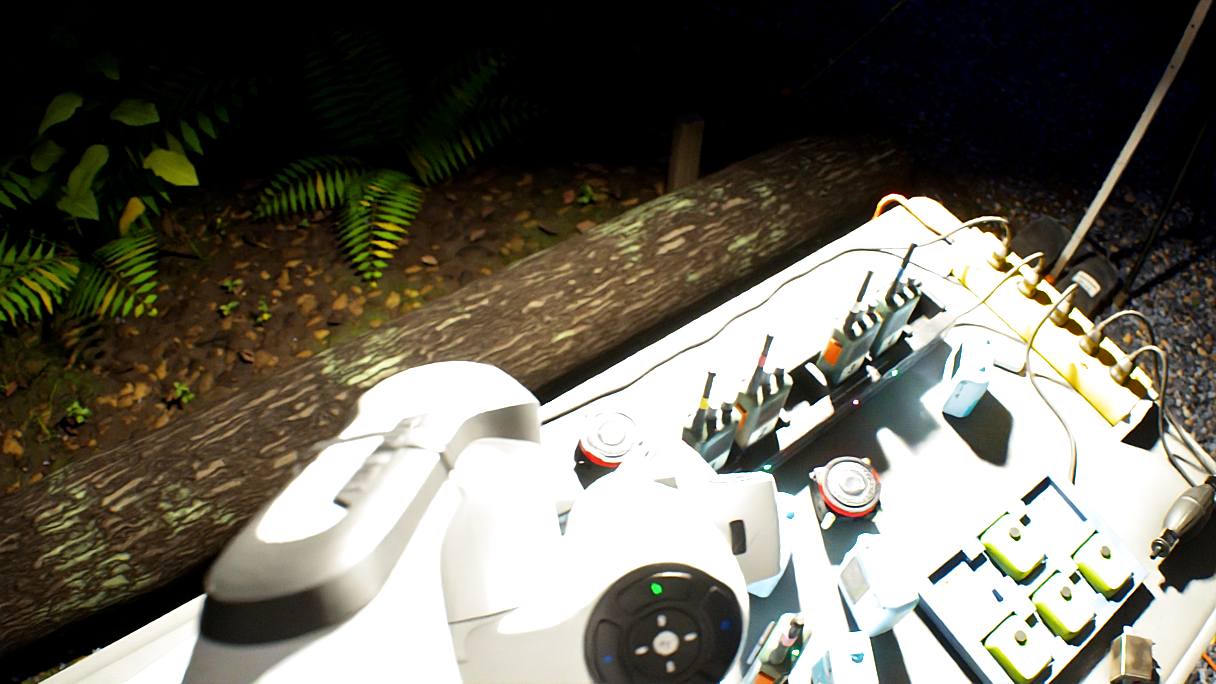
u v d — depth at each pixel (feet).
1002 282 3.493
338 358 5.143
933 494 3.119
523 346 5.432
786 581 2.875
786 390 2.864
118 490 4.432
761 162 6.610
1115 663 2.655
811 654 2.715
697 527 1.270
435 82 7.035
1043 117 8.973
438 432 1.061
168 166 5.785
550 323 5.514
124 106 5.353
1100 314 7.081
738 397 2.856
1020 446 3.275
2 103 5.860
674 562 1.136
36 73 6.918
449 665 0.771
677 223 6.055
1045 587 2.781
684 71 8.773
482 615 1.208
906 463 3.198
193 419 4.834
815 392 3.245
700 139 7.040
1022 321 3.582
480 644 1.185
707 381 2.510
